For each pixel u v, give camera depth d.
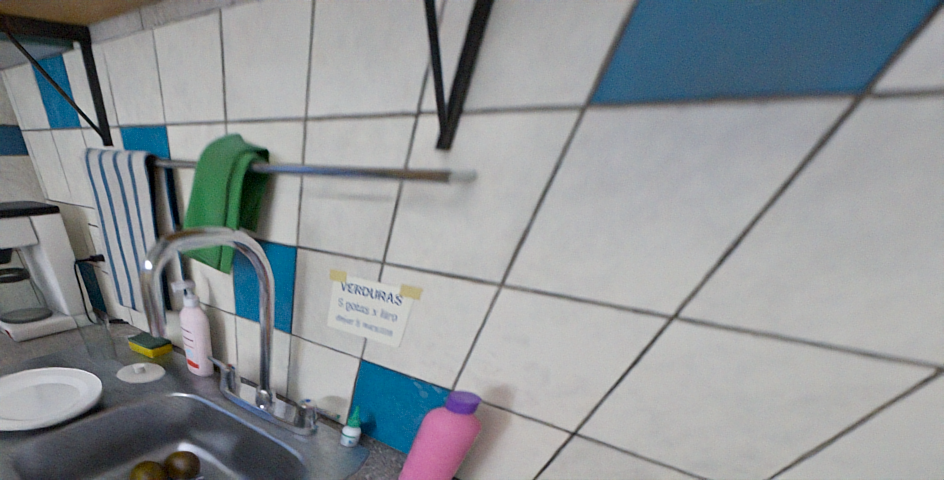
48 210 0.882
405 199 0.438
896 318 0.266
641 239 0.329
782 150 0.262
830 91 0.240
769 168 0.269
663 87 0.280
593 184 0.331
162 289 0.807
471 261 0.425
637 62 0.282
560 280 0.381
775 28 0.241
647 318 0.352
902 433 0.290
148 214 0.673
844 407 0.302
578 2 0.286
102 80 0.663
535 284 0.397
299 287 0.610
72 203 0.960
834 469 0.323
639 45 0.278
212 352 0.885
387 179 0.394
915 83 0.222
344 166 0.418
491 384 0.483
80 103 0.735
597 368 0.399
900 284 0.258
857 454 0.310
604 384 0.402
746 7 0.244
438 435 0.457
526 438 0.489
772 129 0.260
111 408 0.752
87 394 0.747
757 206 0.280
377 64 0.389
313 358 0.673
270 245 0.605
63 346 0.988
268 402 0.709
